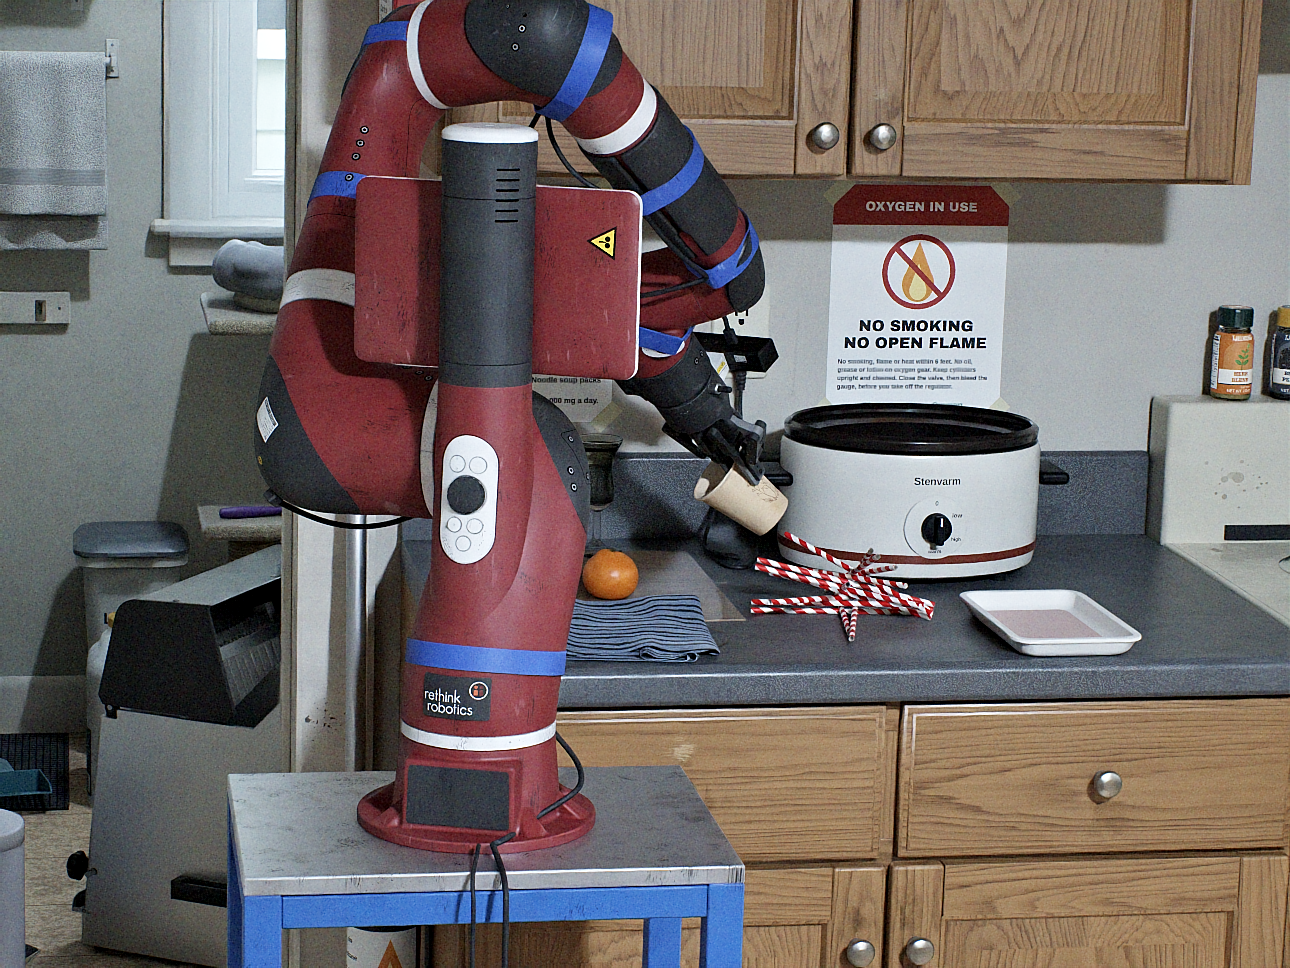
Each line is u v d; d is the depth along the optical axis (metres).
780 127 3.457
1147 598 3.598
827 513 3.611
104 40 6.029
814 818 3.299
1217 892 3.394
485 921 2.713
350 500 2.862
